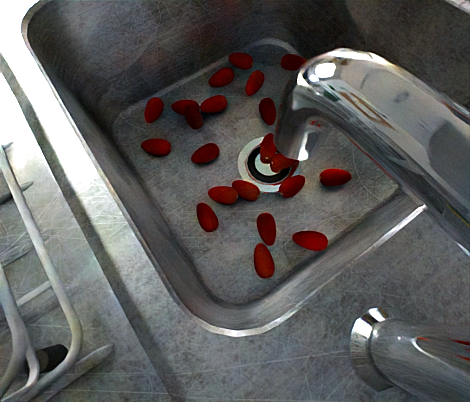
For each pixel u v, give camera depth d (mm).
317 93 78
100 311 181
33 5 276
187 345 168
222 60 473
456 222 60
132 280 182
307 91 82
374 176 397
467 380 91
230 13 416
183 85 457
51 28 294
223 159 408
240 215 377
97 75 369
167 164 406
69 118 230
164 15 361
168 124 430
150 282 181
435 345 106
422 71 323
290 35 468
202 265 354
